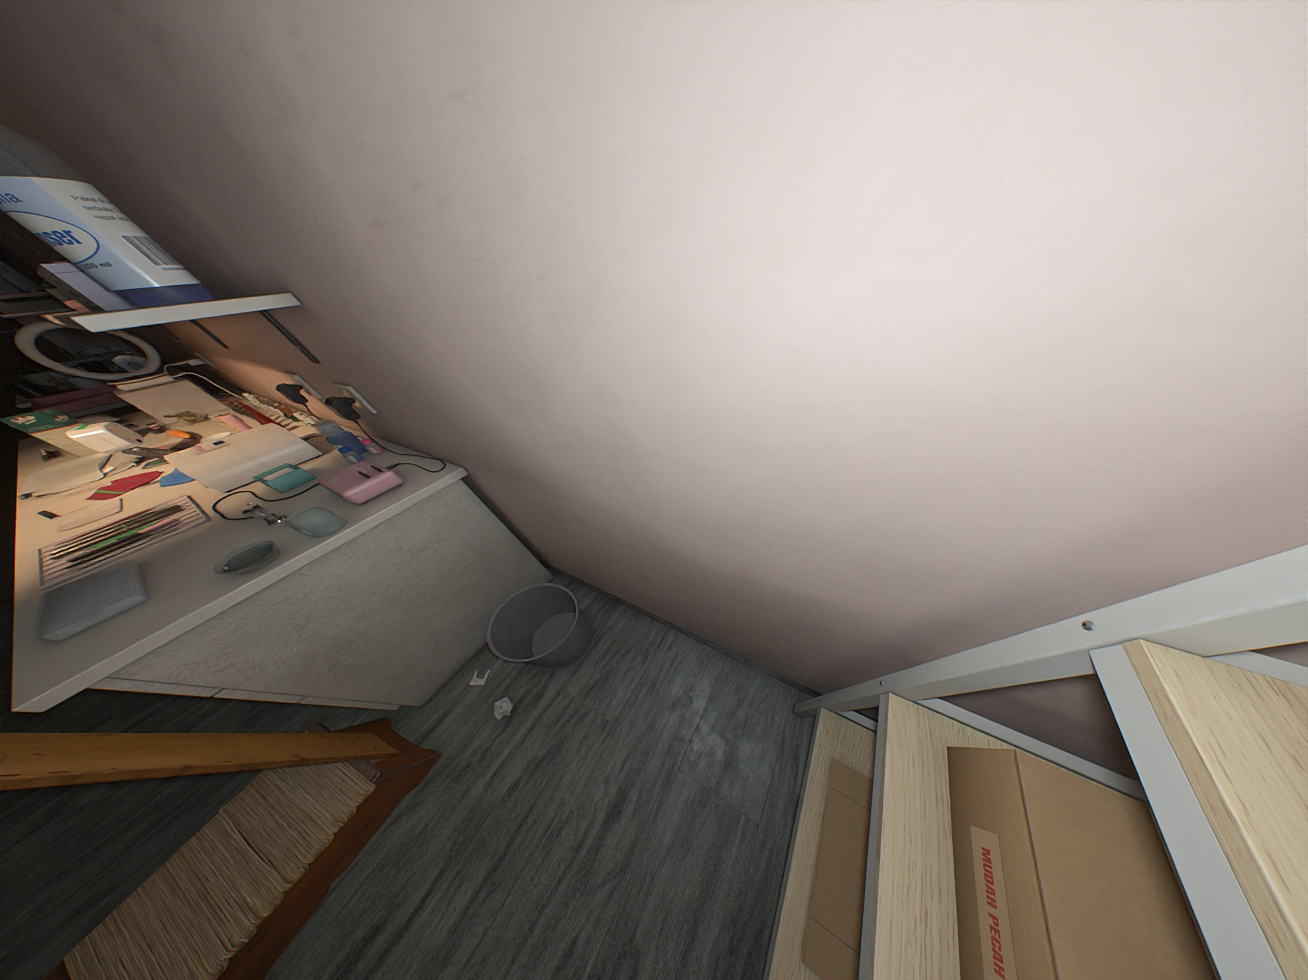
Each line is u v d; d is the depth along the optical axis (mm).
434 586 799
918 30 104
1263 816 117
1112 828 233
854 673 570
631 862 638
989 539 235
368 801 649
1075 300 131
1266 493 148
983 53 102
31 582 536
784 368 210
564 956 559
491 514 870
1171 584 199
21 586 530
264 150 278
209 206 390
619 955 555
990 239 130
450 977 551
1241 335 119
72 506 732
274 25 196
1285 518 152
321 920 612
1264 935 103
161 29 235
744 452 284
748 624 638
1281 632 135
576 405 348
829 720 600
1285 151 93
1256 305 113
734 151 145
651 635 1011
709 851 642
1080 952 195
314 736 659
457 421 542
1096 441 163
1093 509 188
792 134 133
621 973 541
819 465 256
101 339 2534
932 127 116
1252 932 106
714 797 704
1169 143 99
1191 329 124
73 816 767
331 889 642
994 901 239
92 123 372
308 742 628
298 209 317
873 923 266
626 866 635
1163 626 160
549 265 233
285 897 550
